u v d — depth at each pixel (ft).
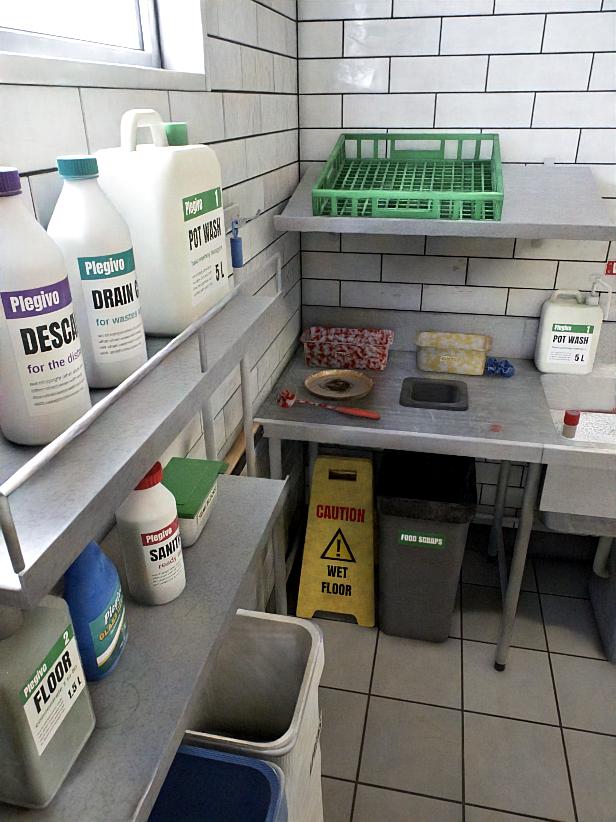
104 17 3.648
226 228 4.079
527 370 7.115
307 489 9.015
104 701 2.454
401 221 5.417
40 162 2.606
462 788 5.765
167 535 2.791
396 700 6.611
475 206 5.672
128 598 2.965
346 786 5.784
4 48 2.755
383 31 6.319
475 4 6.064
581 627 7.508
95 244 2.043
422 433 5.728
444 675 6.895
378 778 5.853
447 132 6.605
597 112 6.252
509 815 5.538
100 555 2.466
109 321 2.162
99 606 2.426
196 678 2.502
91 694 2.484
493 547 8.452
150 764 2.219
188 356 2.572
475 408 6.245
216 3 4.331
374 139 6.588
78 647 2.430
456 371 7.021
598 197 5.779
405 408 6.257
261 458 6.523
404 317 7.522
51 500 1.643
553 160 6.506
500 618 7.648
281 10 5.866
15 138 2.446
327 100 6.705
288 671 4.330
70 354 1.855
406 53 6.363
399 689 6.735
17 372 1.780
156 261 2.592
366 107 6.658
